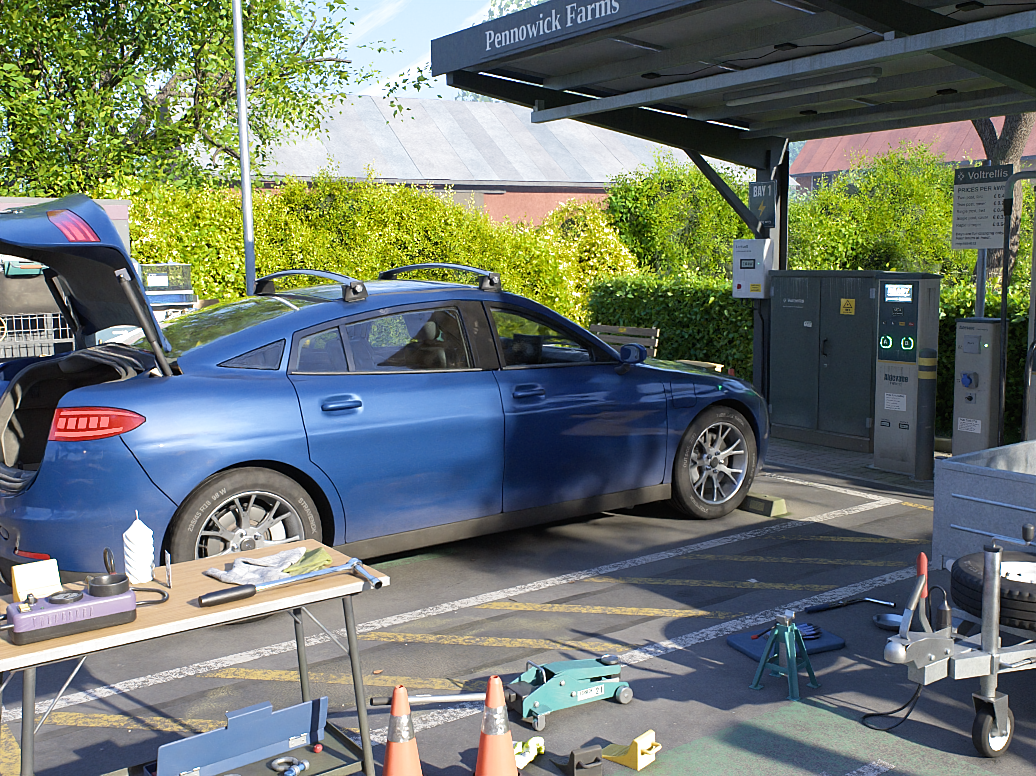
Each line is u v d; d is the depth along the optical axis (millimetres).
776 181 9097
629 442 5750
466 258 15057
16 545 4291
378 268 14463
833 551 5542
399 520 4974
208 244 13238
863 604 4713
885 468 7559
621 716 3607
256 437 4485
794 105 7715
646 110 8110
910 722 3543
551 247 15975
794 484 7134
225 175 14371
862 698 3733
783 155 9058
